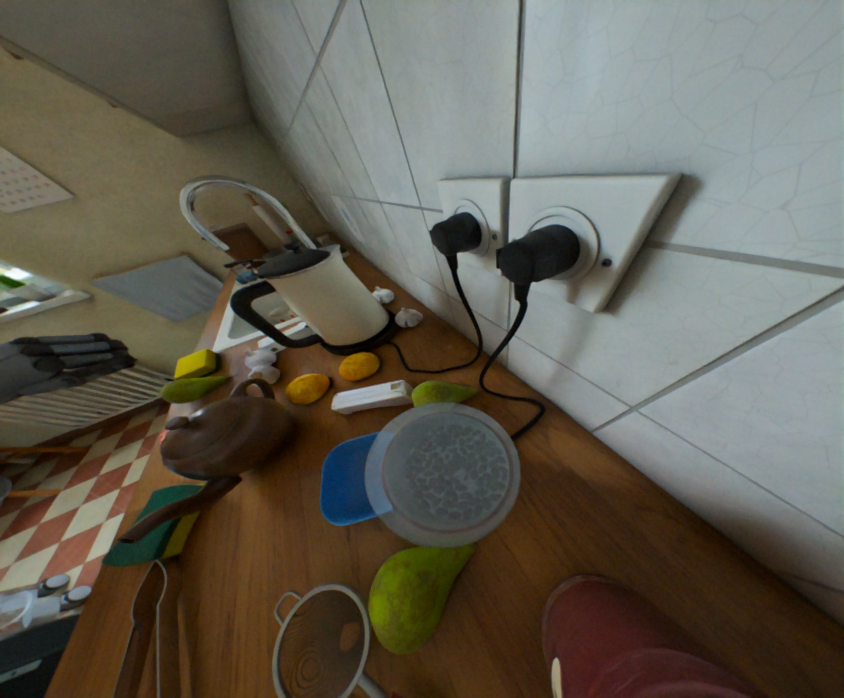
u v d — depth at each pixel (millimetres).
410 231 319
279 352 512
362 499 253
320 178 584
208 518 275
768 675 141
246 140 992
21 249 945
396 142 209
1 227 887
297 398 361
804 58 53
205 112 722
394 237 396
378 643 180
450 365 383
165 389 405
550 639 145
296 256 329
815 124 57
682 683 83
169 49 396
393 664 171
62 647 424
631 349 145
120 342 298
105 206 957
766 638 150
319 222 1329
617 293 128
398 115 182
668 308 112
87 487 1310
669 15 63
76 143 828
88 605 235
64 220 939
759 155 66
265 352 465
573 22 78
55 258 1001
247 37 352
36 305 1054
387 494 140
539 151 114
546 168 116
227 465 253
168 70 455
